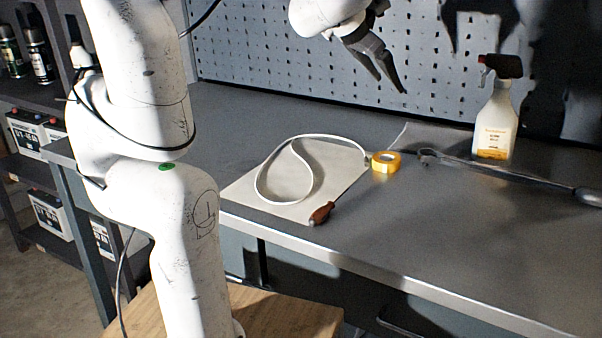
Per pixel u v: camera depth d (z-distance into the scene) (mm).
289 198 1029
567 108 1124
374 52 909
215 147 1273
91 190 619
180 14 1764
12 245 2490
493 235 879
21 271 2301
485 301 739
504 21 1178
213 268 643
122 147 550
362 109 1505
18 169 2127
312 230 925
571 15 1043
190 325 659
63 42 1495
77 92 567
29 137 2147
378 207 981
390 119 1368
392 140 1248
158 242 597
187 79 1890
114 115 532
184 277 620
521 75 1002
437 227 910
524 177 995
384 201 999
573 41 1061
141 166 605
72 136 584
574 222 900
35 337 1932
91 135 564
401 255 845
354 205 992
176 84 528
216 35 1627
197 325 661
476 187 1026
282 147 1250
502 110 1040
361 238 894
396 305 854
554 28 1070
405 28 1256
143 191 582
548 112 1150
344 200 1011
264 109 1492
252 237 1000
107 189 609
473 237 878
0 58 2540
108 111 536
